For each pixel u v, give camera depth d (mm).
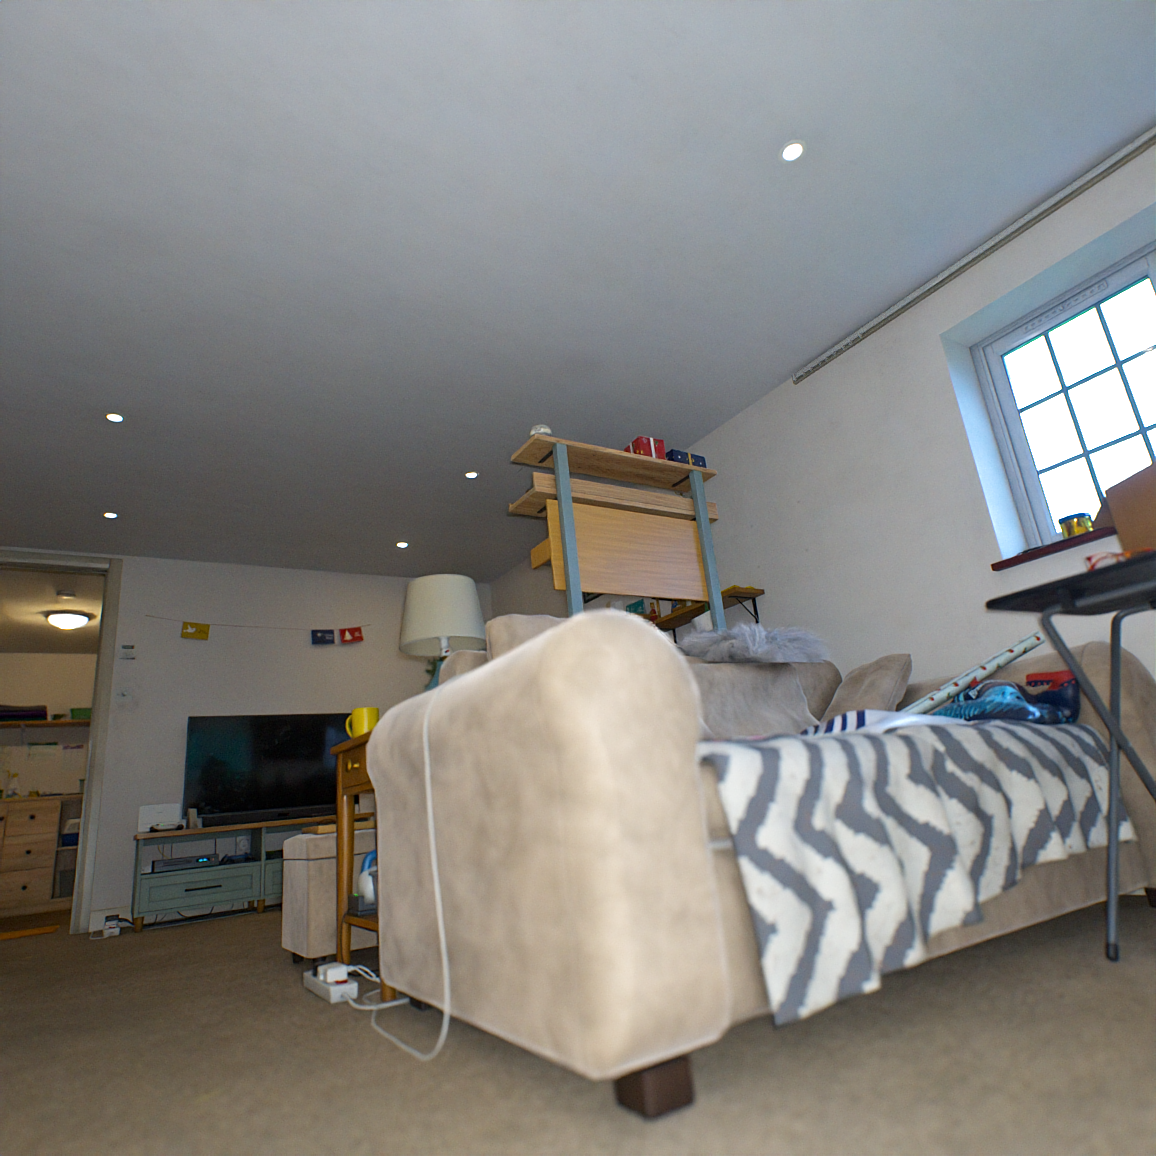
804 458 3159
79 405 2930
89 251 2186
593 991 931
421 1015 1534
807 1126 866
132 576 4457
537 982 1040
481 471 3849
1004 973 1405
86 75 1691
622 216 2261
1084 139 2152
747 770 1183
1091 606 1783
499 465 3803
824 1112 898
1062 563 2259
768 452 3340
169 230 2141
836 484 3005
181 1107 1141
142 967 2524
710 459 3672
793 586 3155
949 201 2335
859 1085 966
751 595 3292
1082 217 2288
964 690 2131
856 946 1139
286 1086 1187
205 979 2184
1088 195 2278
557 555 2354
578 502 2516
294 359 2782
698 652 2318
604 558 2452
